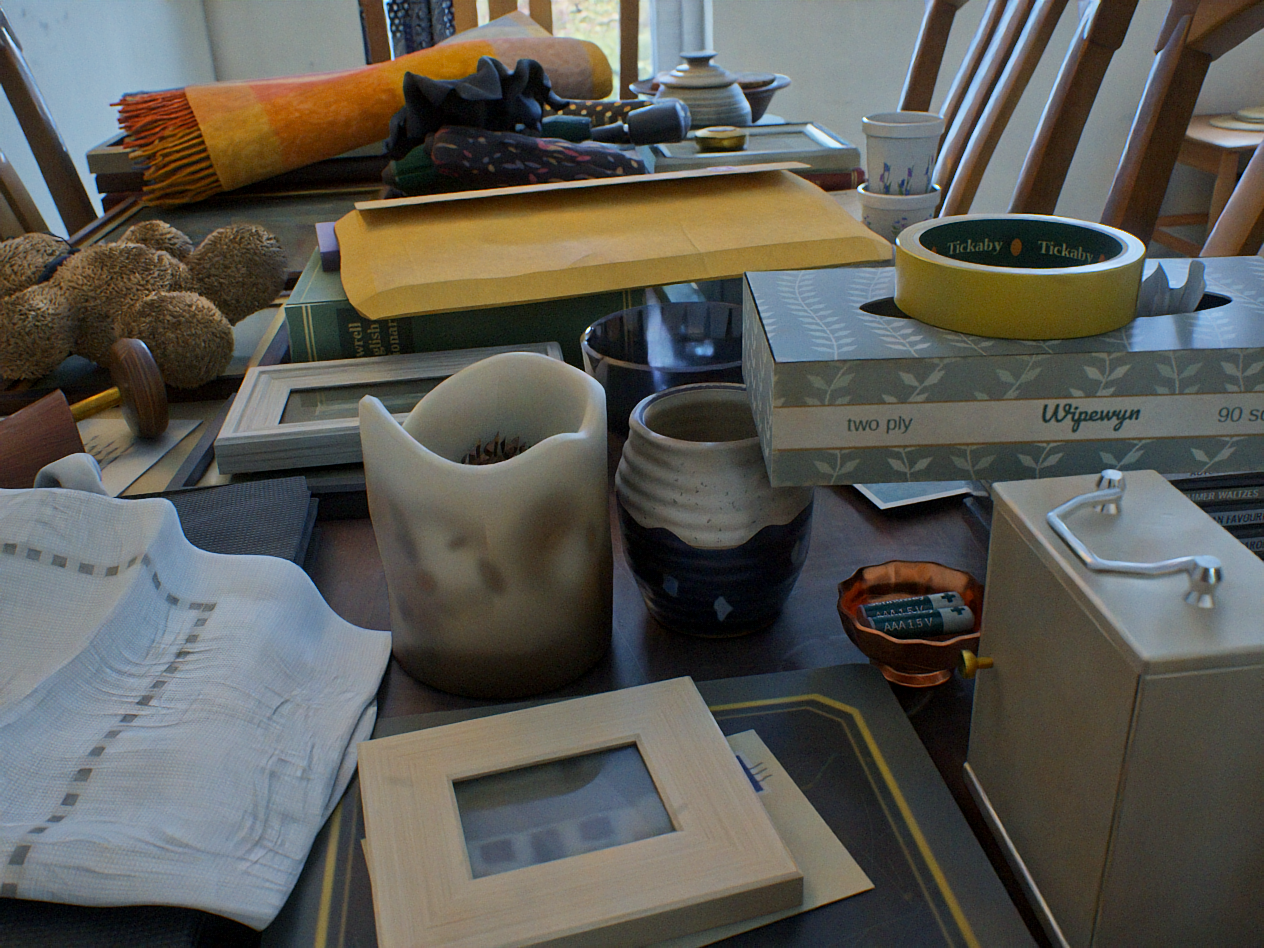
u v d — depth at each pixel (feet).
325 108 4.208
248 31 9.399
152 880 1.130
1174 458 1.414
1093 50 3.183
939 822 1.265
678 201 2.834
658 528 1.591
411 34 9.691
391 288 2.399
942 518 1.990
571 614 1.566
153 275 2.630
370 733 1.435
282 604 1.618
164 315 2.477
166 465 2.308
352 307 2.513
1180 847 1.004
